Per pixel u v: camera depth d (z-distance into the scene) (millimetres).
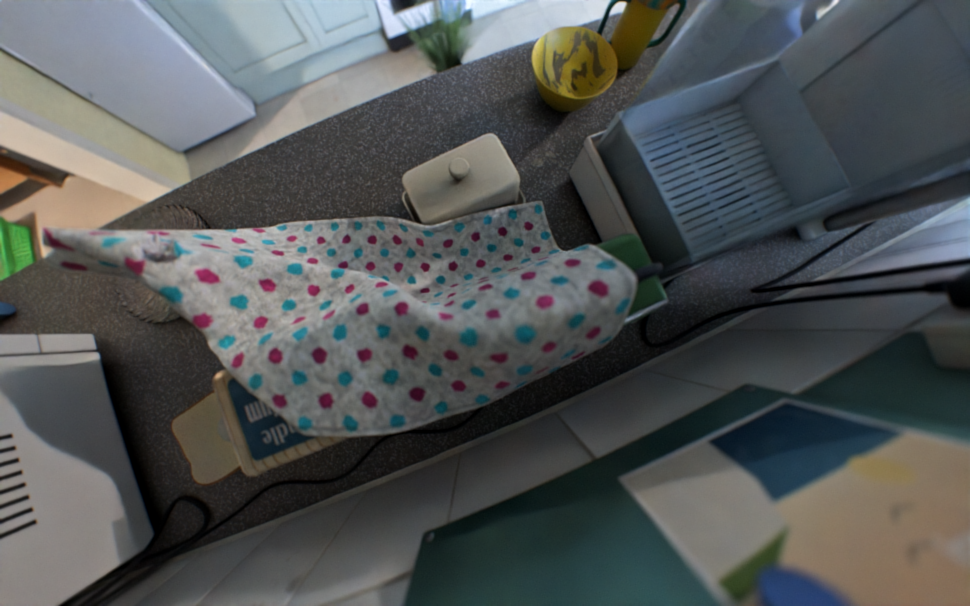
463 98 338
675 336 311
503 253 317
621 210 254
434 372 202
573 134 334
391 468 302
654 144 263
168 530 295
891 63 195
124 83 911
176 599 207
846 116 233
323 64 1266
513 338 159
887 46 193
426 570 140
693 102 243
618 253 204
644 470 147
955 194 200
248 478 301
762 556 83
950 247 234
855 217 269
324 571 179
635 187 236
